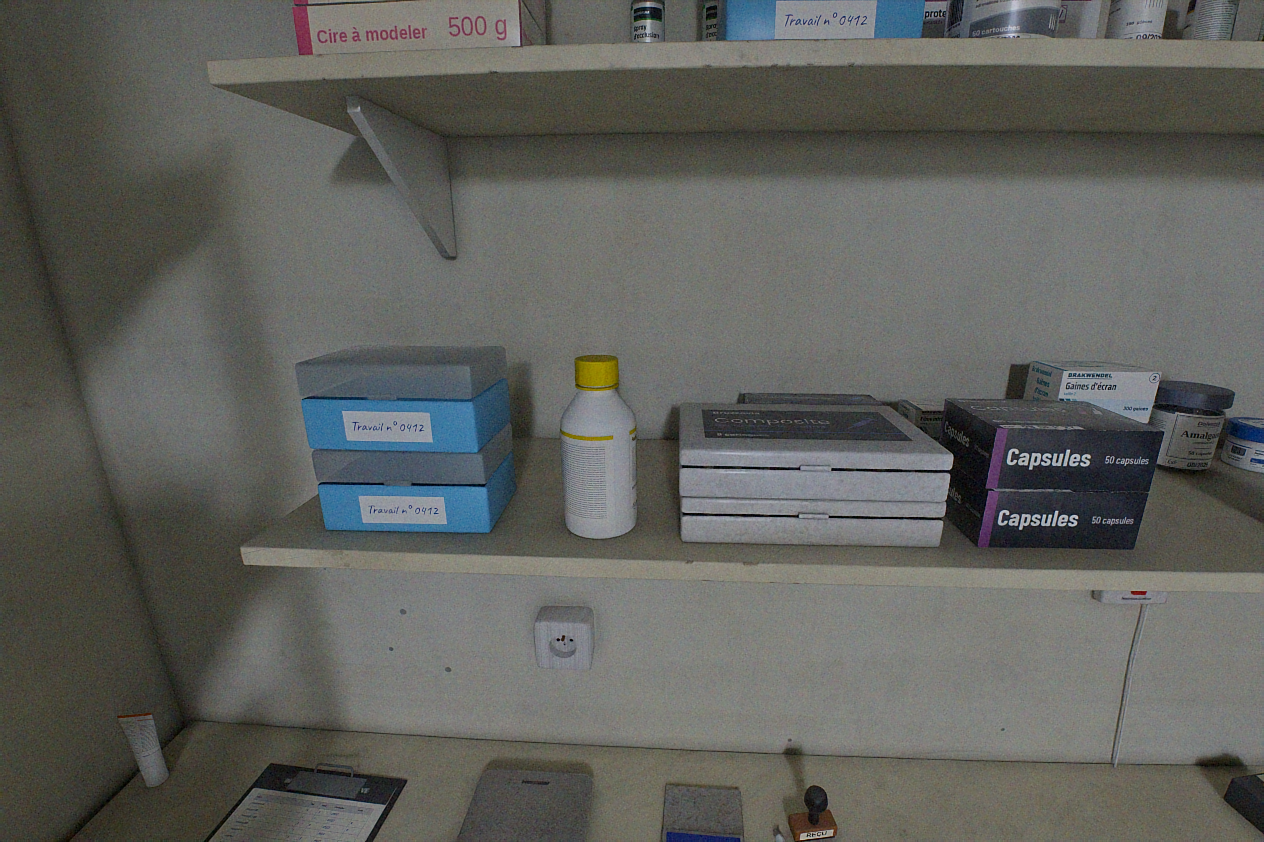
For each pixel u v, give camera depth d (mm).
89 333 756
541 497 571
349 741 916
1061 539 463
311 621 875
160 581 871
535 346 724
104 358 766
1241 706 820
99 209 706
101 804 810
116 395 781
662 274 688
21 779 704
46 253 727
